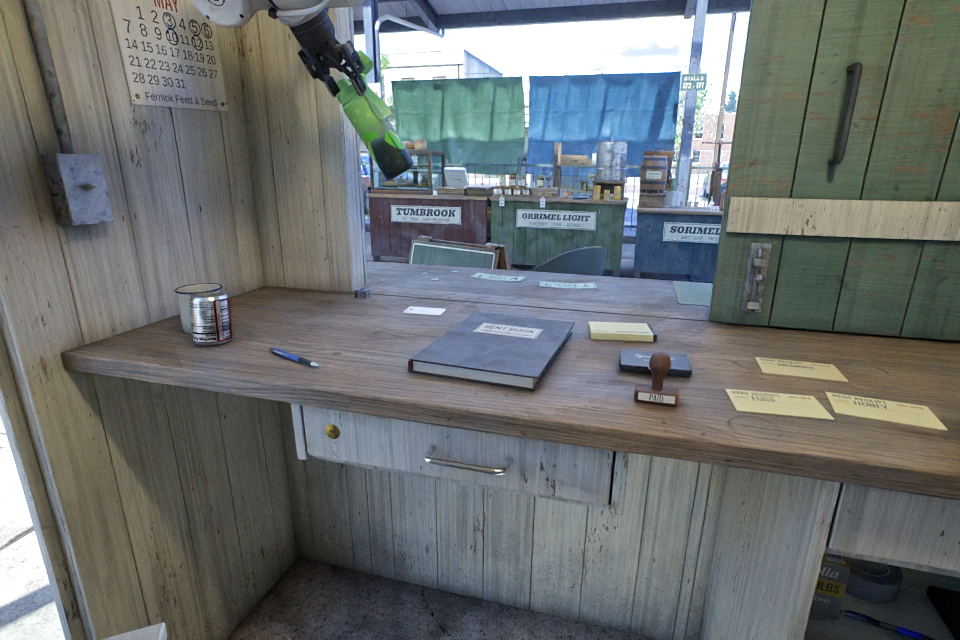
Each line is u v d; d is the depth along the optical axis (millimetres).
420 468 824
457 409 741
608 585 1420
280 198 1359
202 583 1314
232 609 1430
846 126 928
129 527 1099
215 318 954
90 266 972
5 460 2257
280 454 1579
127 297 1049
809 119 979
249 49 1267
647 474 1297
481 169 9146
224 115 1251
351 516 1603
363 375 846
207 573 1327
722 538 1209
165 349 951
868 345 1005
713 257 5591
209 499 1312
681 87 7650
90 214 921
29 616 1494
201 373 855
